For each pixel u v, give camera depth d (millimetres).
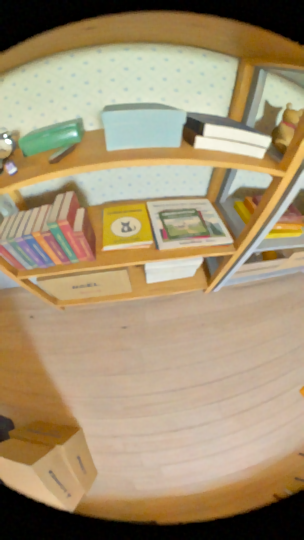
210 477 434
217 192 843
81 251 613
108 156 320
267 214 523
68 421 682
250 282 1266
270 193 452
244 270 1044
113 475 445
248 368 929
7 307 1051
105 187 778
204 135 327
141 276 1123
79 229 515
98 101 385
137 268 1152
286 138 401
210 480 412
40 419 646
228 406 791
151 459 565
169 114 274
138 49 190
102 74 277
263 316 1124
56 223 460
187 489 361
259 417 720
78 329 1033
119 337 1028
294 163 325
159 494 327
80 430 631
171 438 672
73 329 1030
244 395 827
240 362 954
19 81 177
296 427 604
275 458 453
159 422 739
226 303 1173
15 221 503
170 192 879
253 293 1219
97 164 300
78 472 317
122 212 776
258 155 376
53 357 914
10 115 299
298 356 944
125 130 300
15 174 303
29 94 254
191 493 324
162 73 306
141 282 1101
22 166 326
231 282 1127
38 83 226
